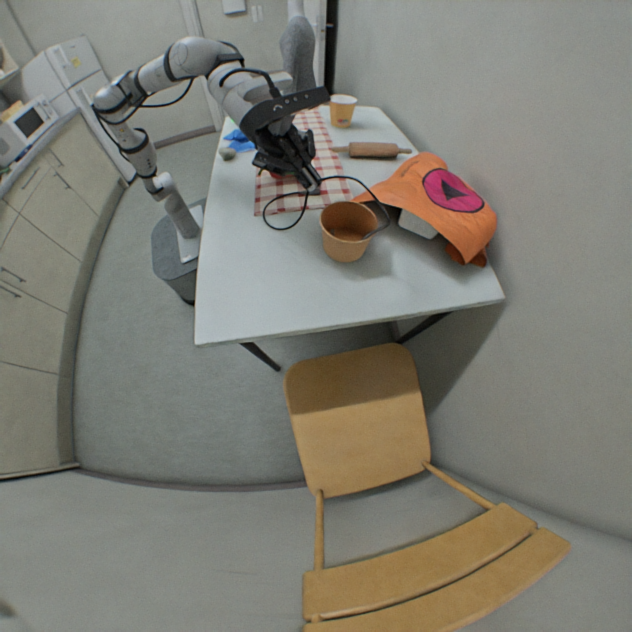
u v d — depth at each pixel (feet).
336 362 2.013
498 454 1.351
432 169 1.233
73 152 2.854
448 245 1.287
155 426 3.066
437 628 0.296
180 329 3.652
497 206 1.185
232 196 1.514
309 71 2.501
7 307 1.821
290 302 1.213
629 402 0.413
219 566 1.014
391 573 0.657
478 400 1.663
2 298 1.723
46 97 1.754
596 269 0.598
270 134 0.912
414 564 0.672
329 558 1.104
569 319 0.800
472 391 1.750
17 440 1.562
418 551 0.750
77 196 3.299
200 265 1.301
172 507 1.923
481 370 1.625
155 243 3.126
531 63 0.444
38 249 2.448
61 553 0.590
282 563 1.084
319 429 1.813
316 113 2.037
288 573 0.971
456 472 1.929
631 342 0.433
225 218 1.434
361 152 1.617
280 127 0.851
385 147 1.592
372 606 0.496
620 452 0.398
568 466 0.699
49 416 2.349
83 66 1.946
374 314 1.190
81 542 0.827
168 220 3.294
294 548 1.269
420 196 1.151
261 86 0.673
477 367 1.677
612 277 0.515
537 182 0.815
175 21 2.329
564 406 0.816
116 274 4.088
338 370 1.988
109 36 1.895
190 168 5.314
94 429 2.947
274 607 0.660
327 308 1.201
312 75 2.606
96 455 2.775
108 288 3.968
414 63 1.313
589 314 0.670
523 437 1.117
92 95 2.664
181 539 1.304
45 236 2.584
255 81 0.649
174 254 3.032
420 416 1.832
